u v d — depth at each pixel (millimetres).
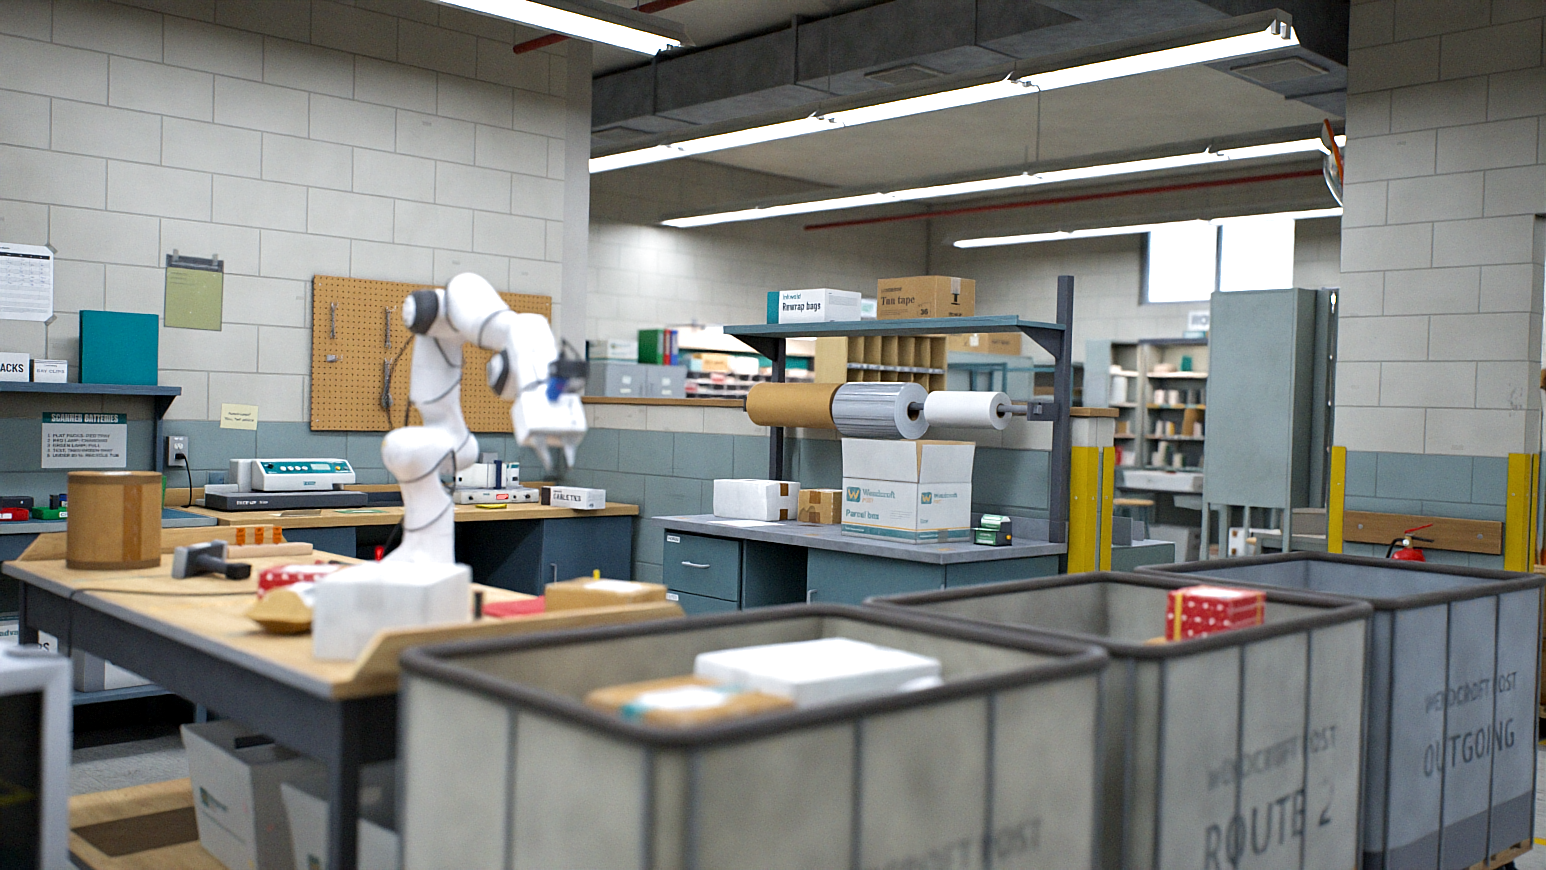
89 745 5046
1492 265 5697
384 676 2244
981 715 2078
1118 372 11298
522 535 5982
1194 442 11457
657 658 2516
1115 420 11442
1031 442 4655
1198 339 10938
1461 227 5787
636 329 11144
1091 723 2285
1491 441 5696
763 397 5225
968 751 2058
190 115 5448
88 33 5179
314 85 5795
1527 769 3717
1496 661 3541
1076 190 12331
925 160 11269
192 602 2955
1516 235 5630
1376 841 3161
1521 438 5613
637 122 8345
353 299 5927
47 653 2313
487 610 2907
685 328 11498
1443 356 5838
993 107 9258
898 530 4356
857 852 1885
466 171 6308
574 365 2568
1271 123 9505
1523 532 5613
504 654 2288
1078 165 8121
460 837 2000
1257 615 3046
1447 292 5827
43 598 3431
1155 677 2408
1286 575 4185
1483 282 5722
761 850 1762
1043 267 12587
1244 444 6736
